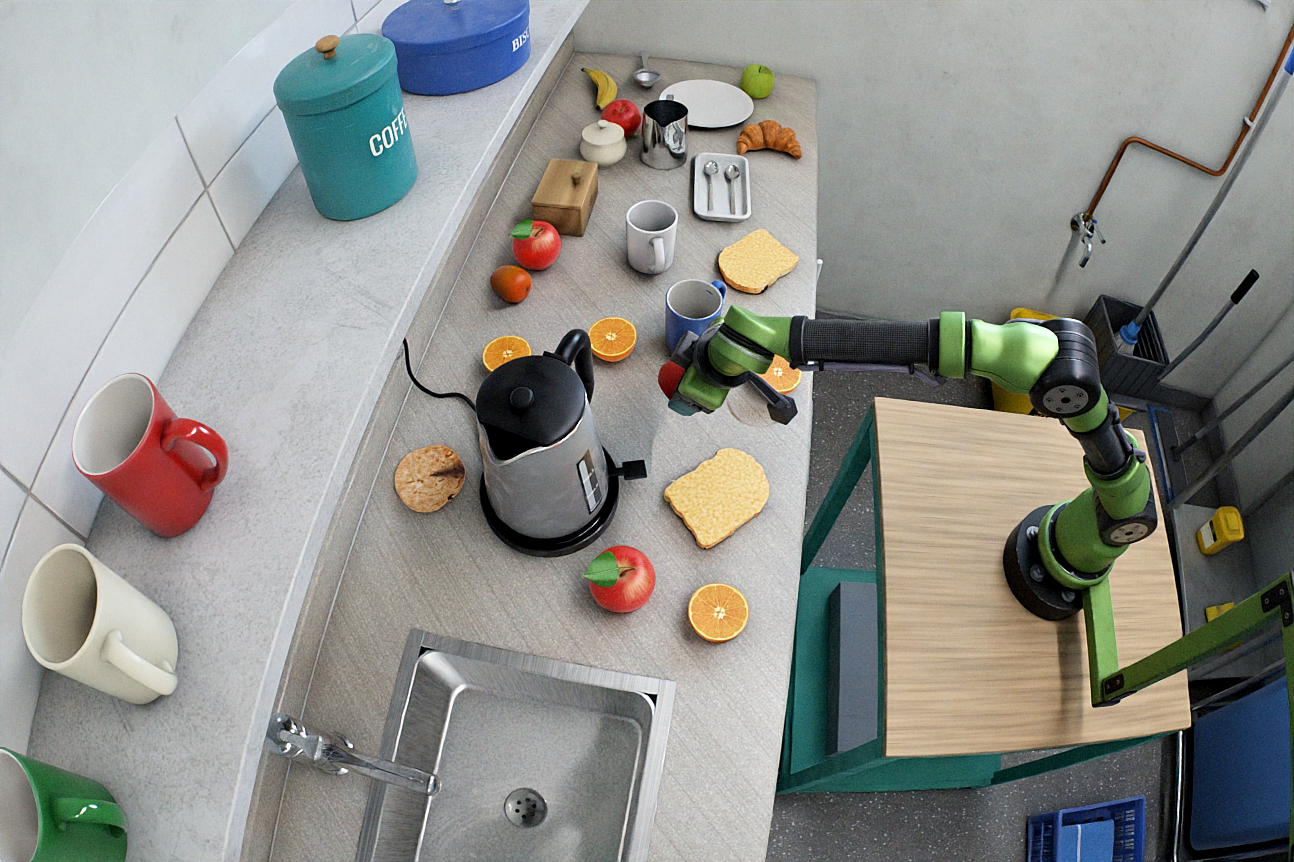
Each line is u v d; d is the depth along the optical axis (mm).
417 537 894
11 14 214
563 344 803
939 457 1049
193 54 419
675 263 1161
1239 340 1838
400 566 871
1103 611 825
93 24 295
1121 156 1433
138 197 412
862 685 1438
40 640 284
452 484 923
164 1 357
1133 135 1389
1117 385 1747
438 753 877
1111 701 757
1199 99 1222
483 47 651
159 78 389
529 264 1107
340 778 720
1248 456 1850
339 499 850
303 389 482
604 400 1015
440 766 868
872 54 1426
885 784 1423
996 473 1037
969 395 2165
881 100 1528
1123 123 1372
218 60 453
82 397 392
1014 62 1339
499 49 667
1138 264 1730
